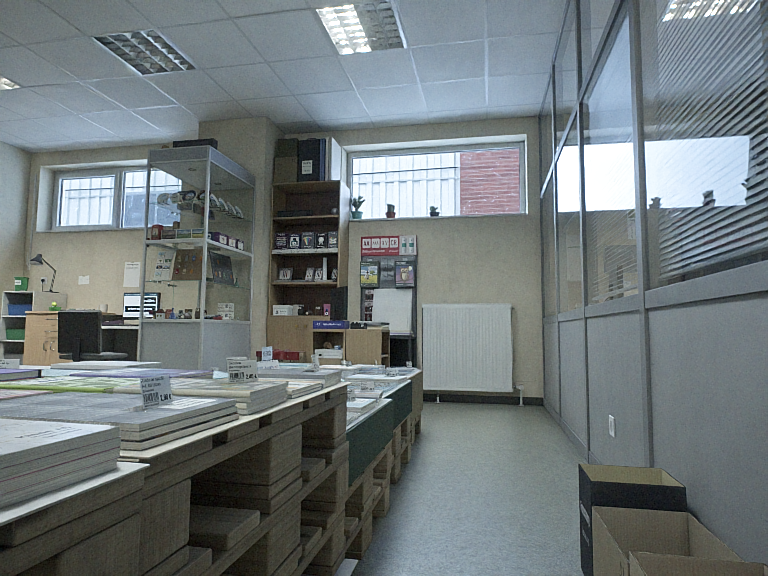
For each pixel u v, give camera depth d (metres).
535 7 3.487
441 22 3.668
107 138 5.960
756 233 1.133
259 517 0.783
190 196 4.461
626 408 2.048
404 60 4.184
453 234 5.299
